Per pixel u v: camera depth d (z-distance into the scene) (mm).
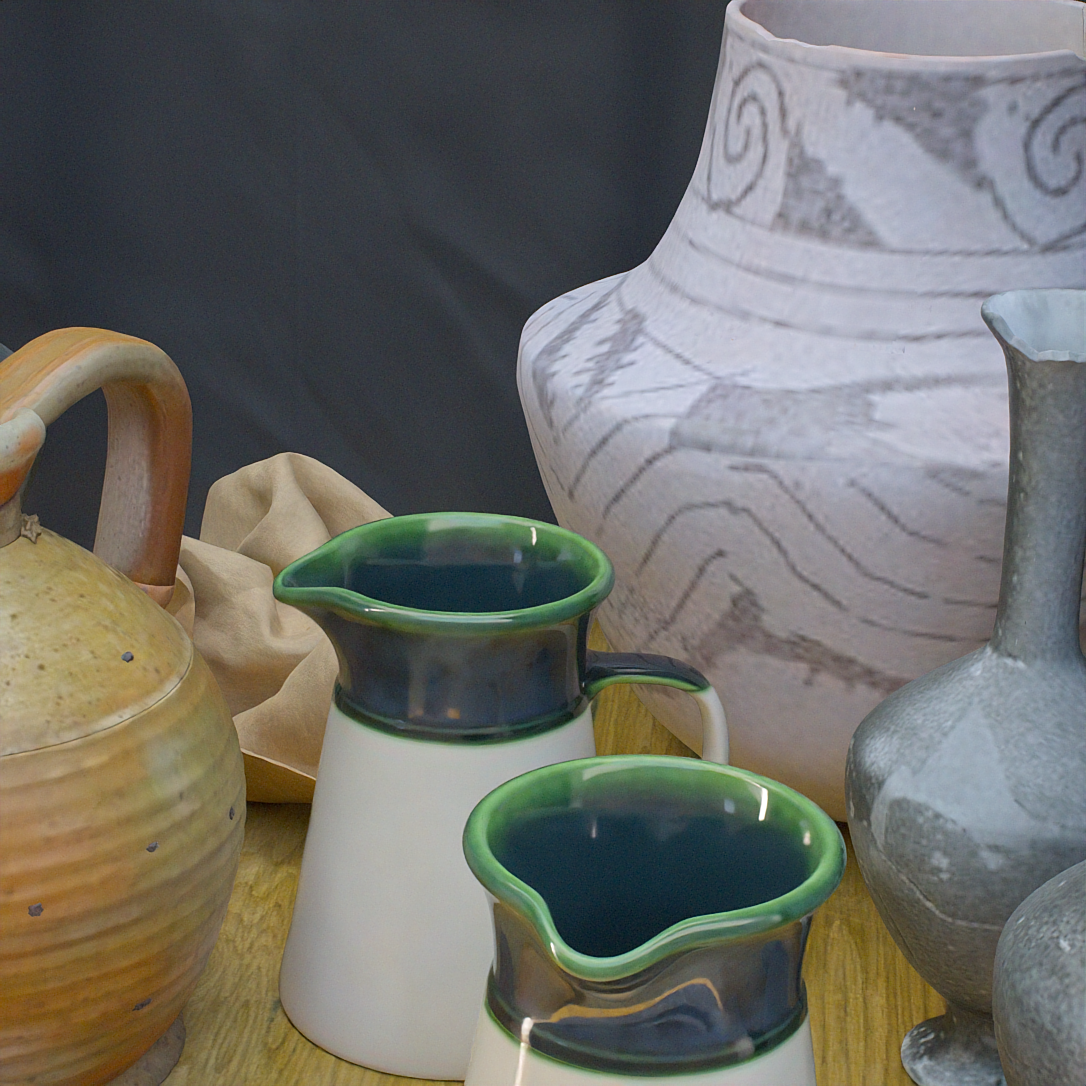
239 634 1008
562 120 1121
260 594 1006
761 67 895
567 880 683
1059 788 753
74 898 729
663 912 692
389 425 1190
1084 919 667
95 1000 748
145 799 743
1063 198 881
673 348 898
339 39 1135
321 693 964
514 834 665
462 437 1183
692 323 903
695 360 888
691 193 938
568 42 1110
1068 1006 653
